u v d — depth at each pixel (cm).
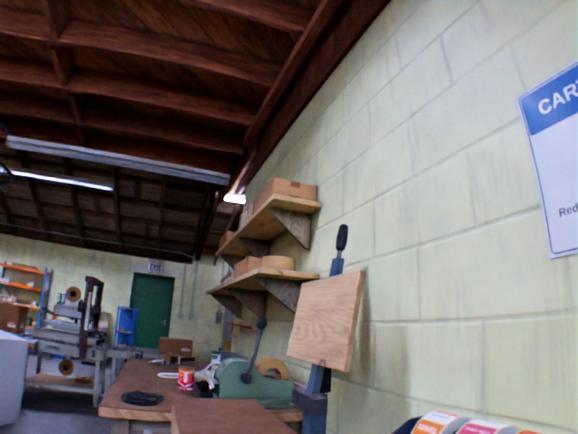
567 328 46.8
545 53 56.3
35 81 238.2
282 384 131.5
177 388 143.6
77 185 548.0
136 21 215.1
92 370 521.7
